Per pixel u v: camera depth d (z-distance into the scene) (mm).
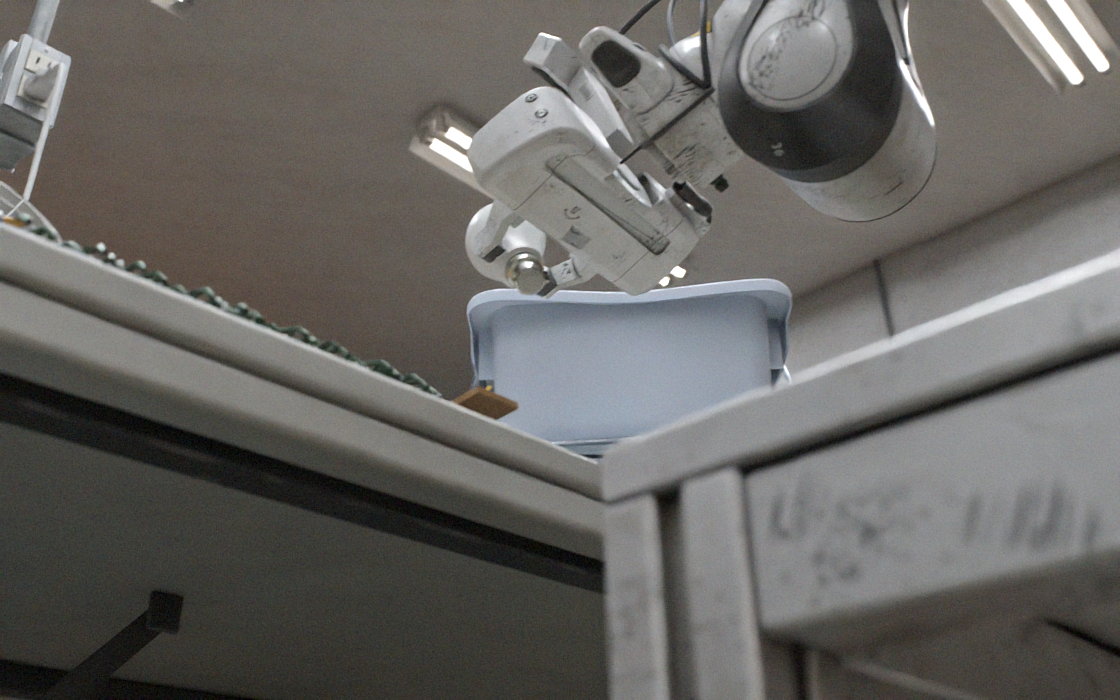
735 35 604
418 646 874
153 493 568
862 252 4042
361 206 3735
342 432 471
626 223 769
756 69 575
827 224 3878
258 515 599
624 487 263
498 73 3172
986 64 3169
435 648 881
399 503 537
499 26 3007
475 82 3203
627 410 1043
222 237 3883
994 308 211
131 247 3927
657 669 237
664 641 241
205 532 623
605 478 268
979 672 308
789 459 241
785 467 235
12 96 1152
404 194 3679
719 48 688
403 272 4109
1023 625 347
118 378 404
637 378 1056
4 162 1228
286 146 3445
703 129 694
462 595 746
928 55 3133
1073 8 2927
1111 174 3555
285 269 4076
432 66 3141
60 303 397
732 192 3702
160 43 3037
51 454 520
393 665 933
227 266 4050
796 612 220
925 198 3749
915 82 657
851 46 557
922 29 3042
